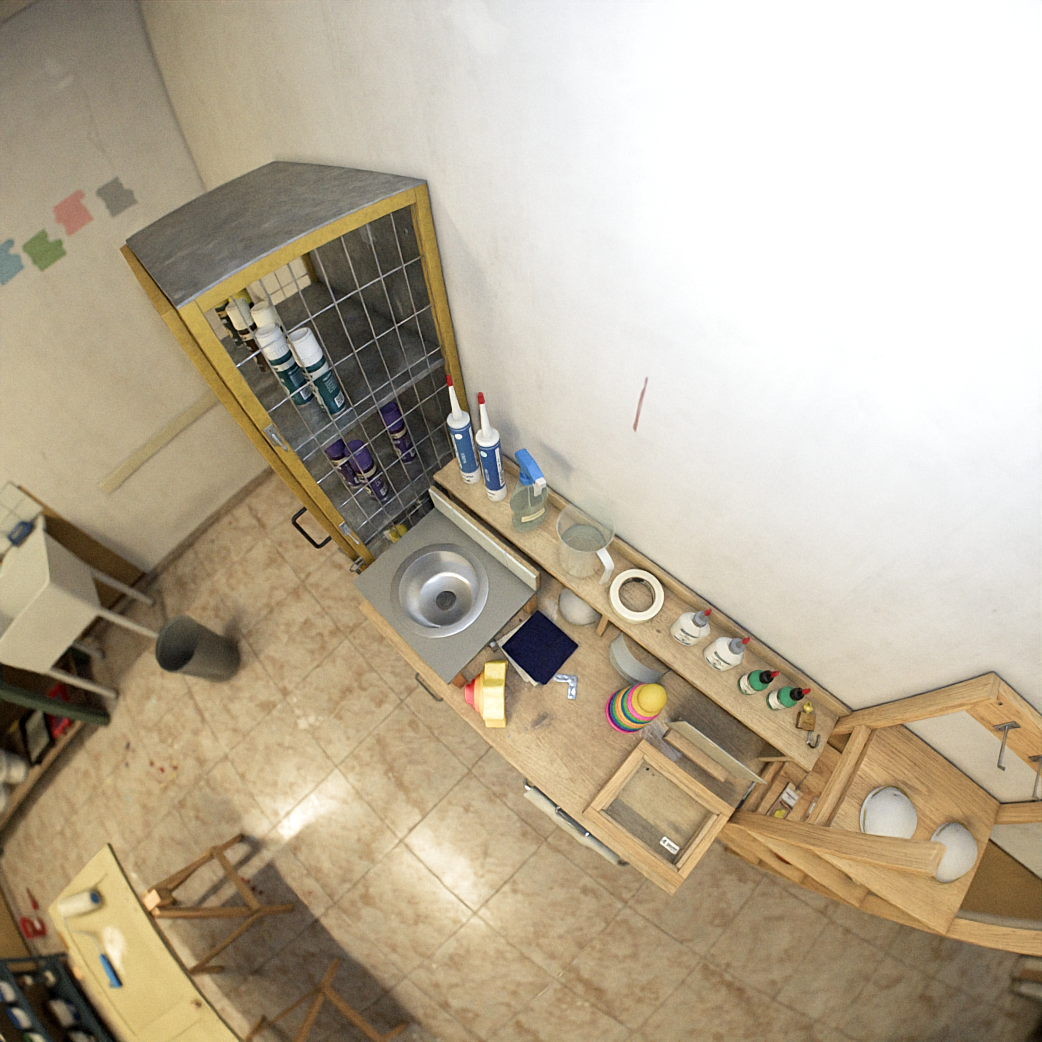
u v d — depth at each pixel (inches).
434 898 53.97
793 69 8.23
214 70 25.17
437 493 41.28
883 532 17.67
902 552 17.41
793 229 12.27
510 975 47.30
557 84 13.36
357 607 80.14
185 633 67.63
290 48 18.80
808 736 28.59
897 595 19.10
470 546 42.01
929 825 20.32
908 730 24.23
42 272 36.15
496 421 38.28
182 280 17.59
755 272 14.47
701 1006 42.53
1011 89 4.17
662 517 30.57
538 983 46.53
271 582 82.80
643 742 35.79
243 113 28.27
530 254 21.76
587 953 49.14
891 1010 34.51
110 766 59.90
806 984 41.87
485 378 34.41
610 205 16.53
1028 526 11.52
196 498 83.16
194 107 33.10
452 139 18.75
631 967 47.46
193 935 45.19
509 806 62.05
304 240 19.16
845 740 32.02
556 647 42.34
